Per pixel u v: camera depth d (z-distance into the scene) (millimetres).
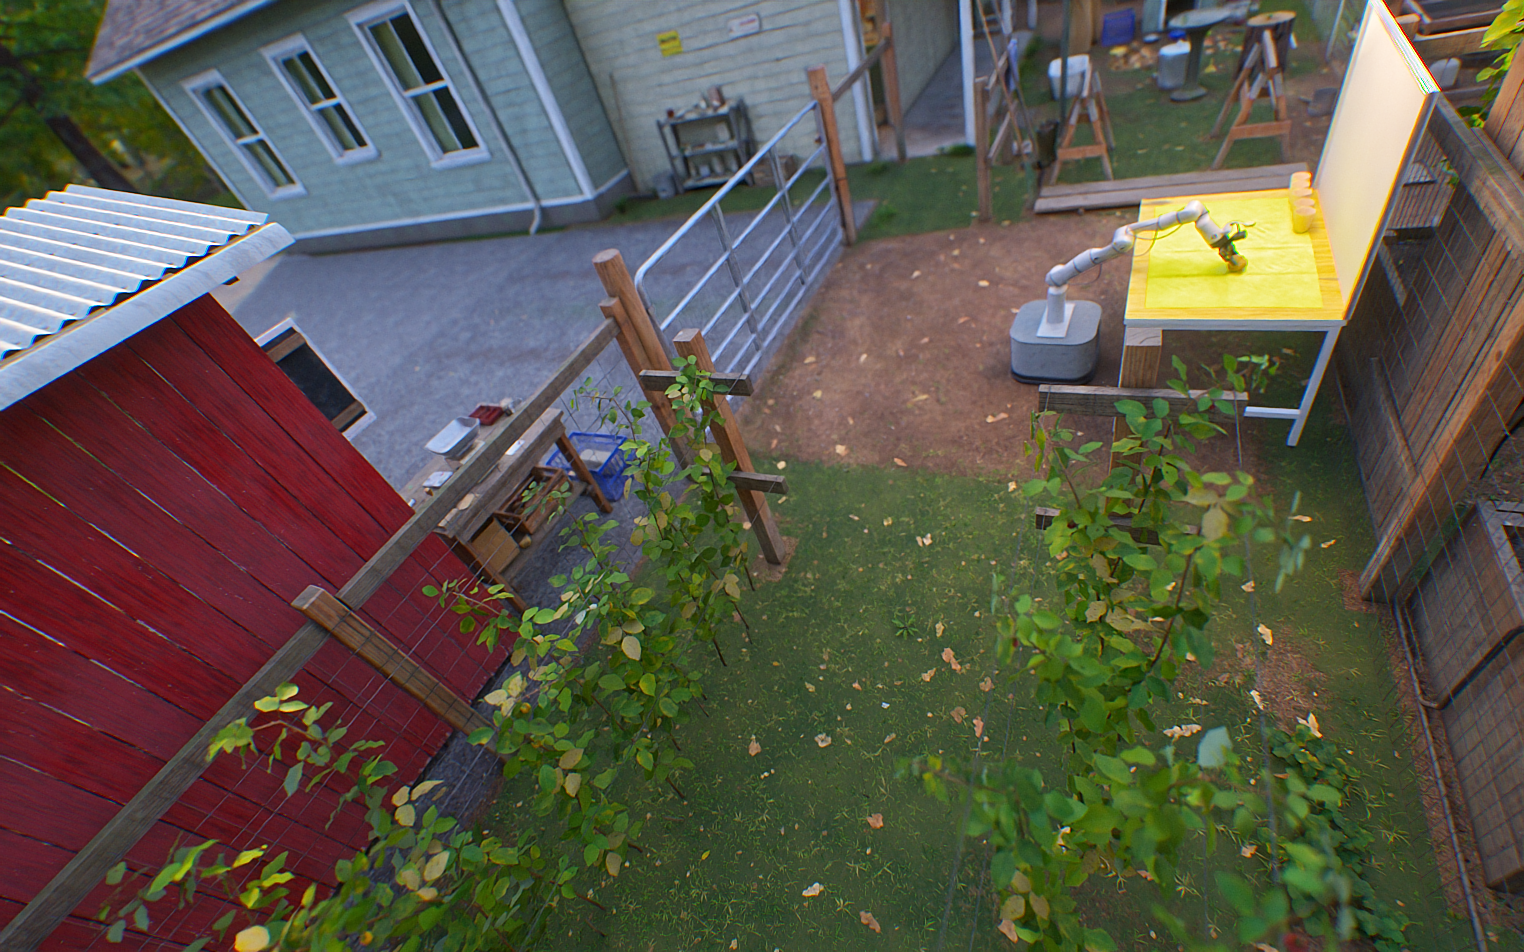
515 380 5718
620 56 7683
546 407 2899
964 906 2074
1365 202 2510
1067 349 3565
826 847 2306
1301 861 851
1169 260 3141
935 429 3770
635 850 2476
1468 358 2057
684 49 7309
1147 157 5574
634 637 2065
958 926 2039
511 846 2622
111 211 2215
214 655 2163
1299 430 2933
